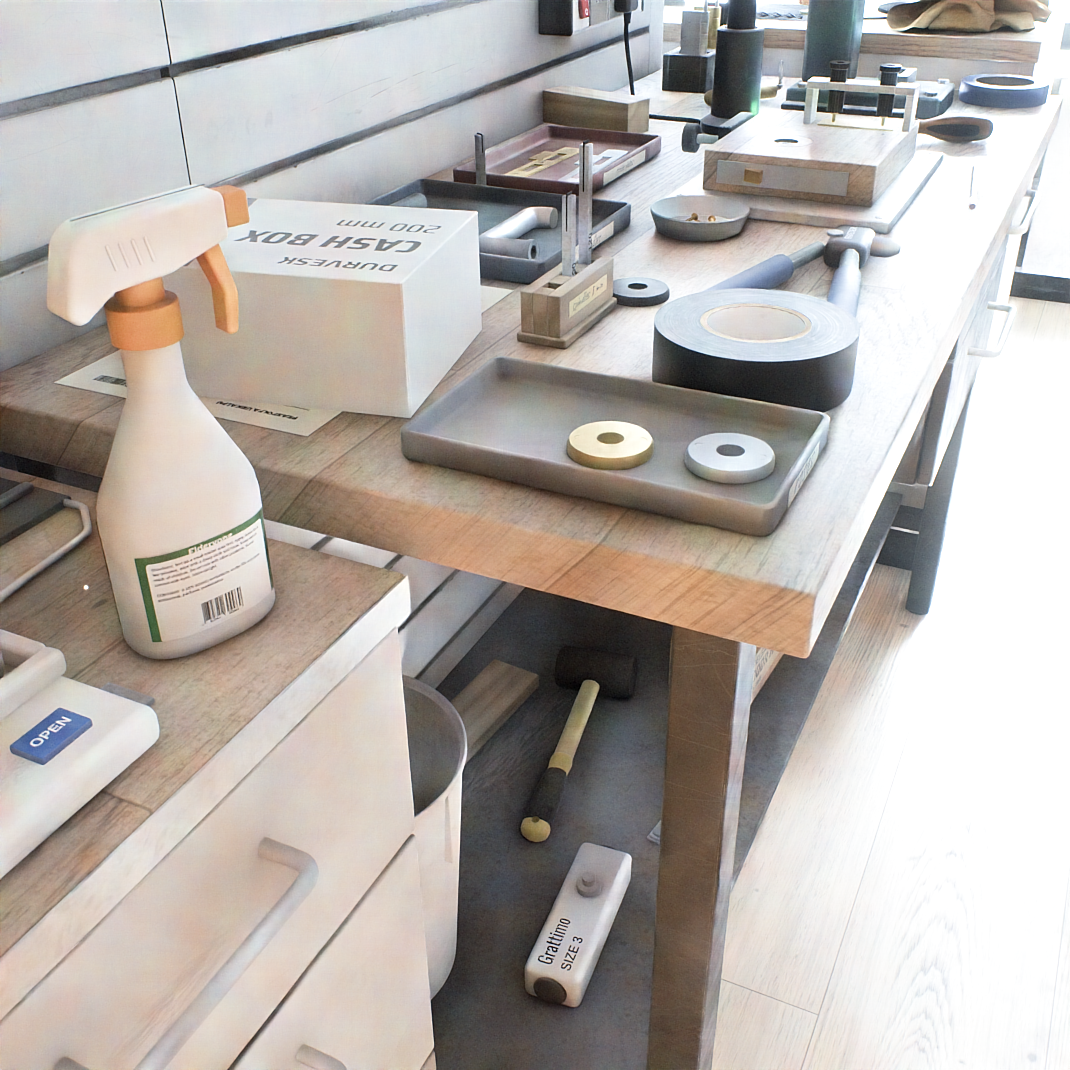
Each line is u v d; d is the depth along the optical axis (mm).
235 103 998
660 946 780
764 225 1117
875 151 1147
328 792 651
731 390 740
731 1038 1338
